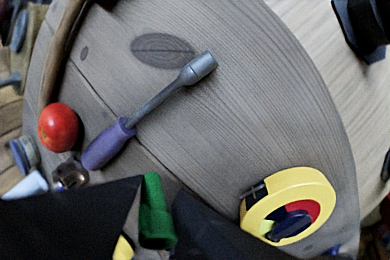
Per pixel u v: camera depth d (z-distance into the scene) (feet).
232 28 0.360
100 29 0.418
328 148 0.412
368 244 3.545
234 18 0.348
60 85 0.534
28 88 0.608
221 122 0.458
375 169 0.765
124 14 0.389
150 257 0.950
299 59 0.348
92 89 0.514
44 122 0.389
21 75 0.959
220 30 0.368
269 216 0.437
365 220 3.560
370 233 3.177
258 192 0.454
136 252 0.970
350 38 0.530
